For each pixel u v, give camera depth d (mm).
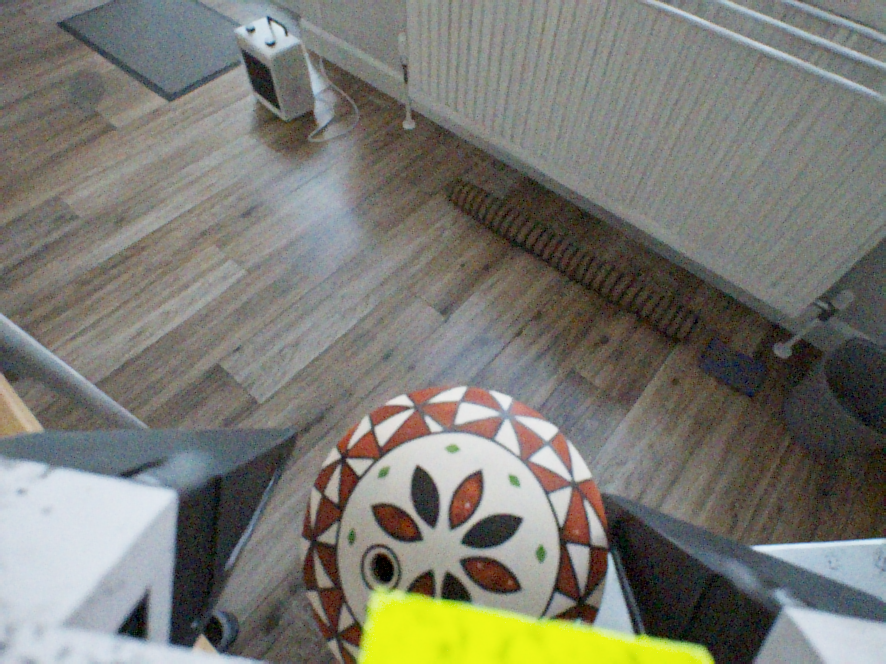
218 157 1556
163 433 95
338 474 122
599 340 1256
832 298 1176
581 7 1000
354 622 109
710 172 1036
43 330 1209
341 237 1402
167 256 1343
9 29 1895
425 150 1609
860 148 834
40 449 71
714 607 81
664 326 1234
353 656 111
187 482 70
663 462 1096
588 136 1185
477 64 1260
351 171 1544
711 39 884
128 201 1444
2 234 1362
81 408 1109
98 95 1698
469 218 1459
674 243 1211
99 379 1147
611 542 120
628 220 1259
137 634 61
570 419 1141
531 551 106
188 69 1786
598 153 1197
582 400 1167
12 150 1539
